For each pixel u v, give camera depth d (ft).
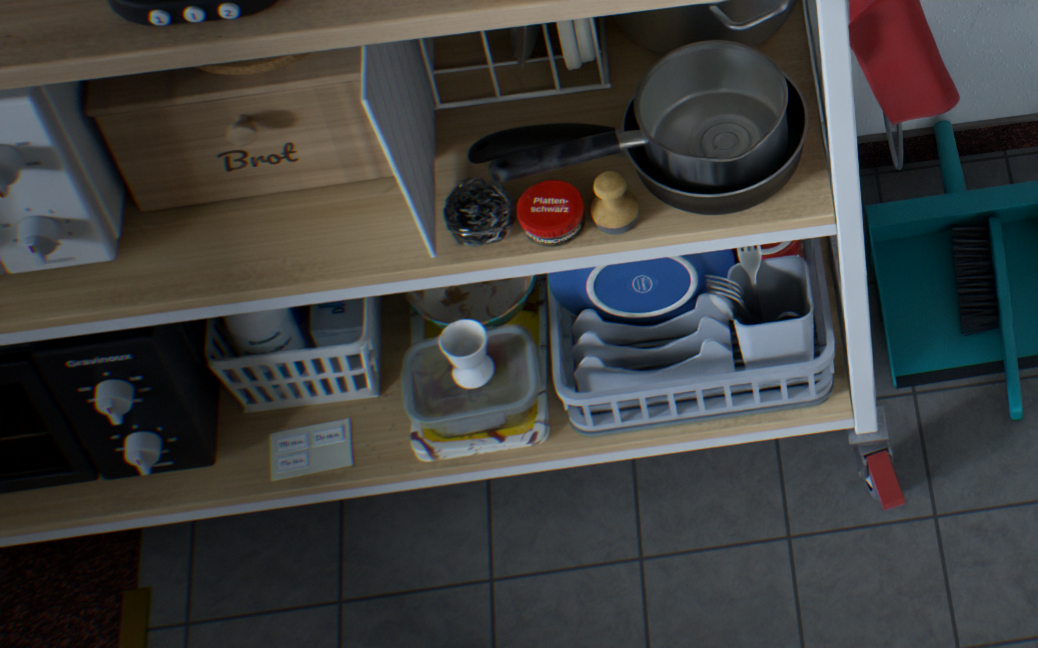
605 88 7.601
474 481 8.547
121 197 7.255
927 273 9.106
